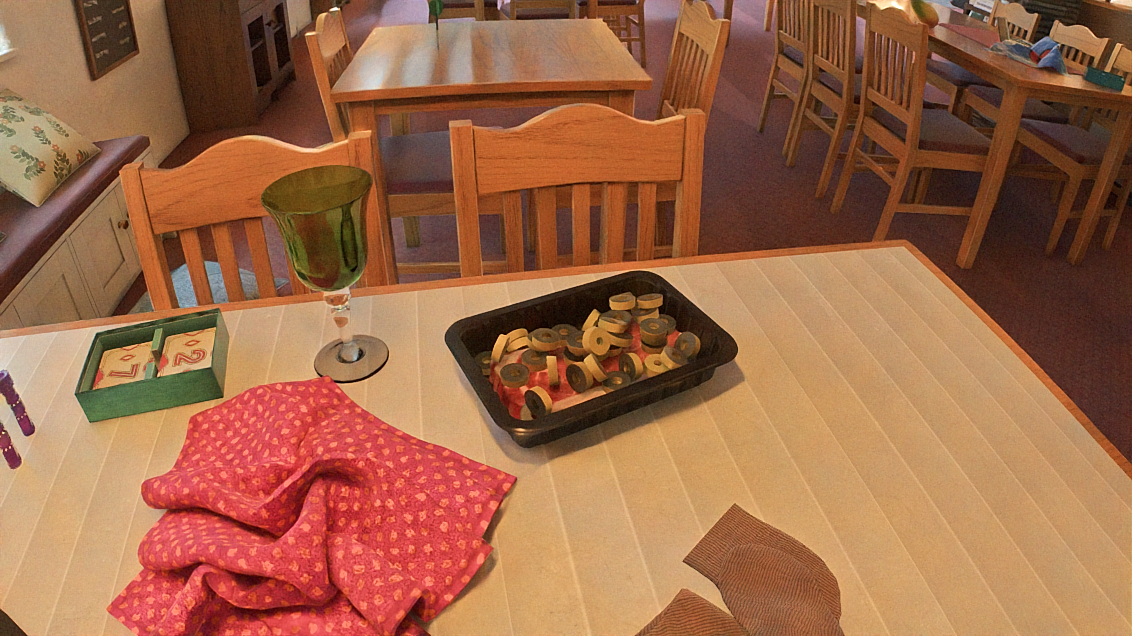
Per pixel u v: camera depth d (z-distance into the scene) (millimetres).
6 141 1577
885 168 2466
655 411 576
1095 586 400
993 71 1872
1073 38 2463
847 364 627
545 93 1438
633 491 503
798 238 2367
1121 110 1879
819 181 2623
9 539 423
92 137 2352
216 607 397
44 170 1654
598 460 529
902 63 1971
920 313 699
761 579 428
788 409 577
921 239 2394
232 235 2363
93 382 563
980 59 1929
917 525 466
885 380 607
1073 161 2118
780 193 2677
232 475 461
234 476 461
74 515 452
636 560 452
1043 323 1948
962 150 2039
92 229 1756
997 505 475
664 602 424
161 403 557
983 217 2095
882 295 727
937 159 2060
